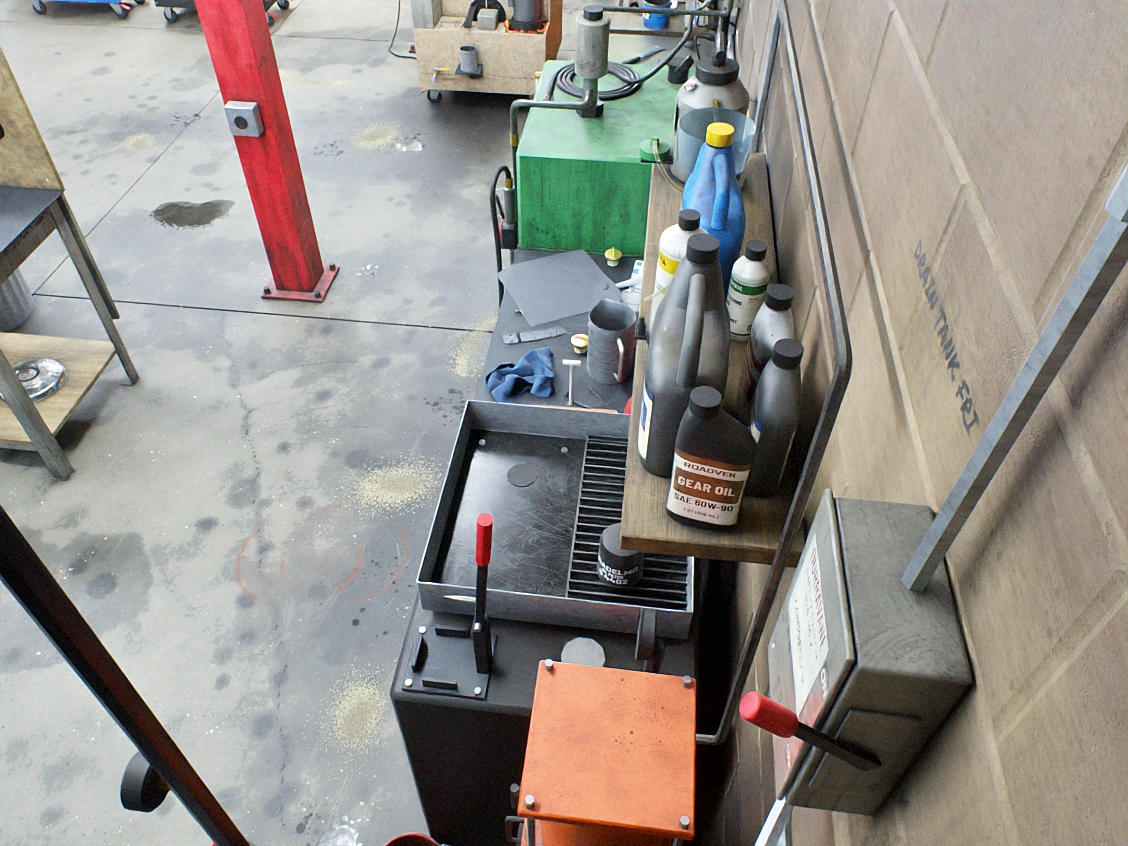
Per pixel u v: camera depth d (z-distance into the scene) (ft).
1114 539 1.534
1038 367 1.661
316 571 9.669
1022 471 1.898
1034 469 1.844
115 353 11.408
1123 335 1.556
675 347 3.845
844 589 2.204
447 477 6.083
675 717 3.897
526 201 8.875
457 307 13.089
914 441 2.625
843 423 3.494
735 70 5.614
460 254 14.091
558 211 8.910
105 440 11.118
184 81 18.812
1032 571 1.811
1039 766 1.709
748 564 5.589
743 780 5.034
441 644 5.585
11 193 9.830
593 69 8.589
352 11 21.727
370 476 10.672
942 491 2.356
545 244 9.223
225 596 9.437
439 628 5.571
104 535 10.032
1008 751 1.843
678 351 3.829
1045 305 1.880
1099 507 1.590
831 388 2.749
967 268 2.324
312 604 9.363
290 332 12.671
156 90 18.493
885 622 2.146
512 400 7.470
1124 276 1.570
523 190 8.787
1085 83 1.775
